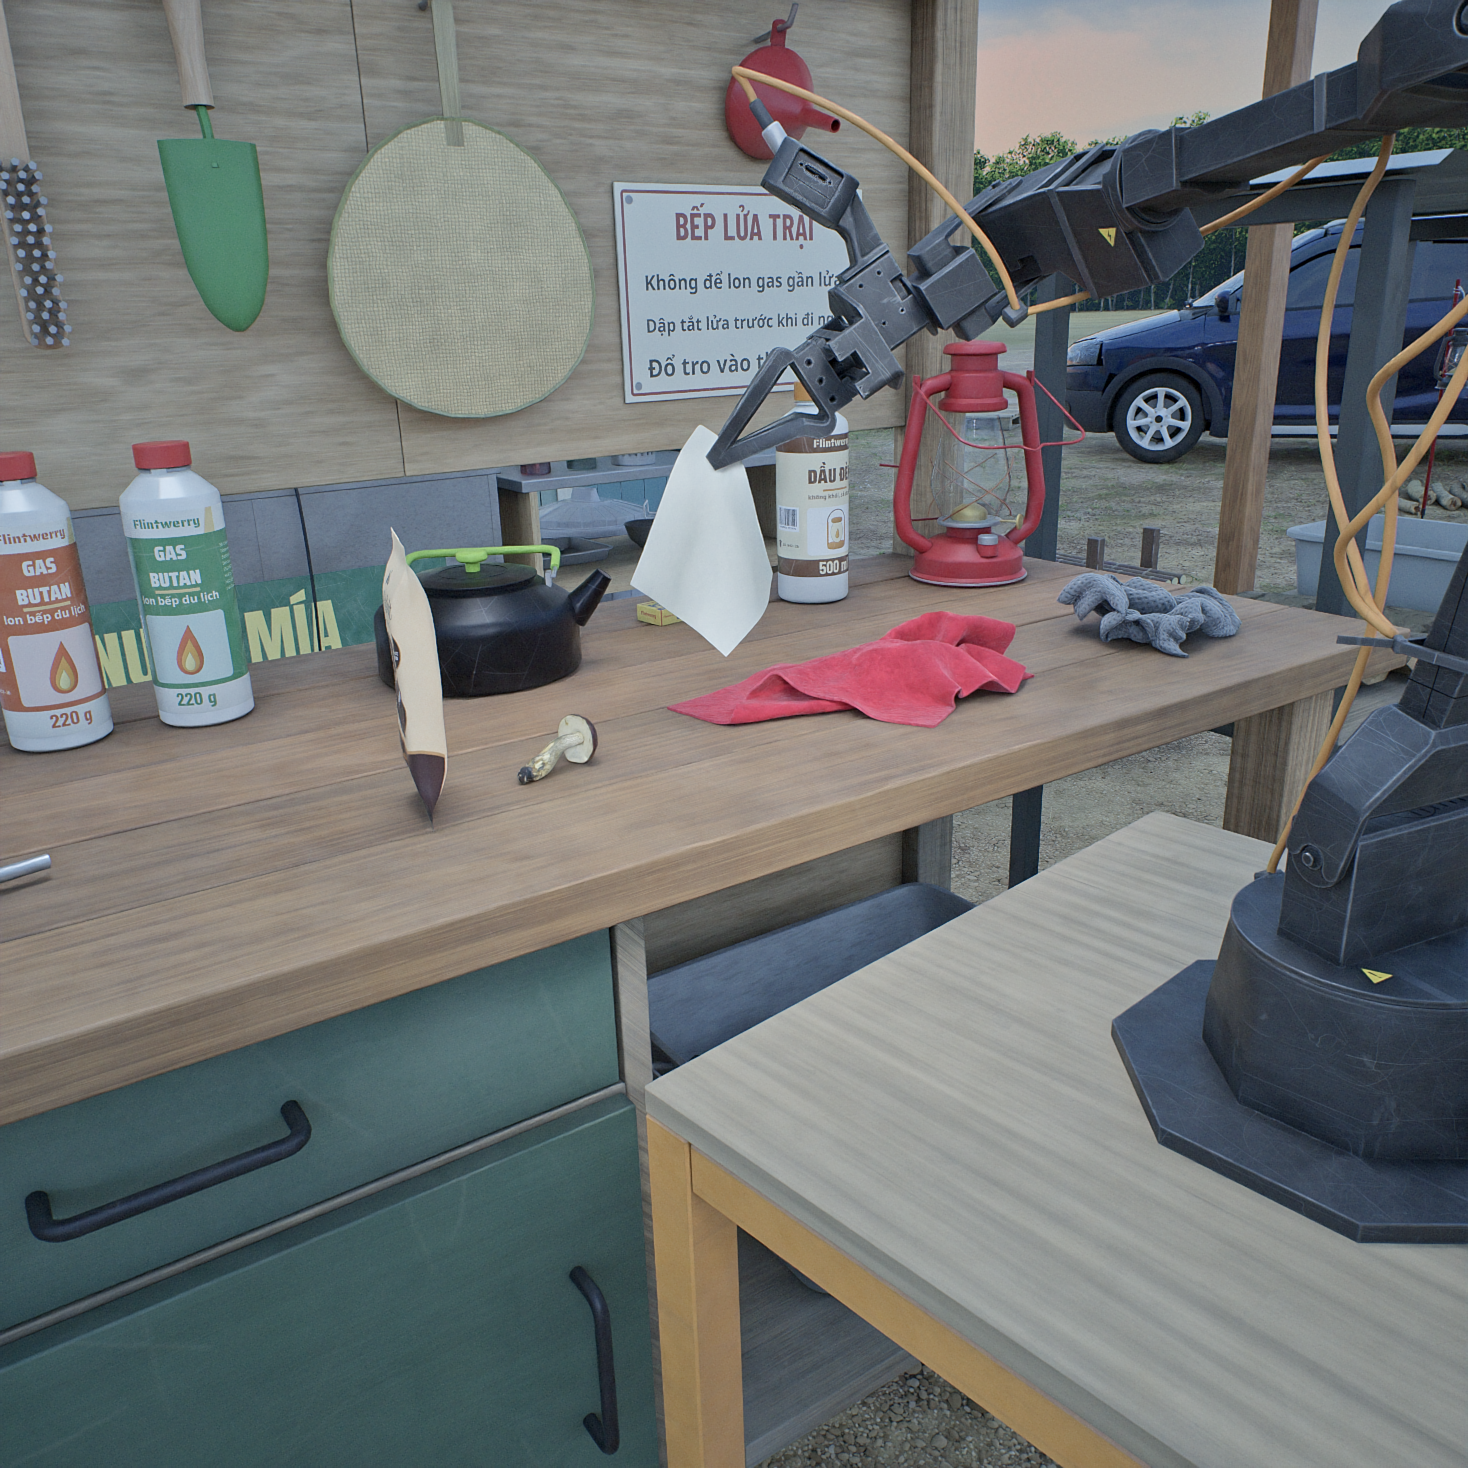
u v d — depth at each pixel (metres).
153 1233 0.658
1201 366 8.299
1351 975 0.509
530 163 1.113
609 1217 0.810
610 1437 0.809
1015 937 0.715
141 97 0.973
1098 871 0.794
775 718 0.951
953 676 0.975
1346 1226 0.481
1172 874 0.786
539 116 1.152
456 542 2.604
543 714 0.976
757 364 1.350
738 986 1.441
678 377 1.299
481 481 2.601
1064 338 1.595
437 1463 0.782
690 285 1.280
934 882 1.677
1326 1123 0.519
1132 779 3.055
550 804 0.798
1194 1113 0.543
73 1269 0.639
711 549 0.753
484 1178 0.745
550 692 1.032
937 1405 1.344
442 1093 0.738
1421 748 0.480
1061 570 1.430
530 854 0.725
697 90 1.233
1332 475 0.524
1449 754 0.483
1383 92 0.431
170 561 0.926
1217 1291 0.458
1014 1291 0.461
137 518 0.916
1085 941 0.708
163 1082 0.640
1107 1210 0.500
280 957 0.617
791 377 1.379
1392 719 0.492
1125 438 8.651
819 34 1.294
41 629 0.896
